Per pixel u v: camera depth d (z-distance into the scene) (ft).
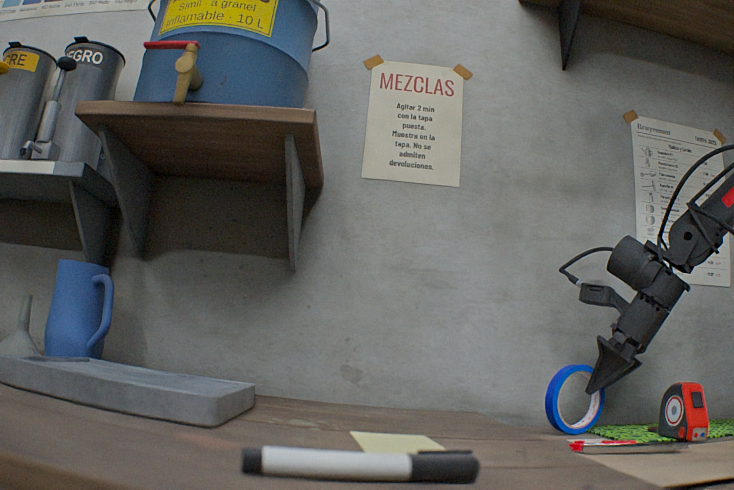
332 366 2.642
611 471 1.129
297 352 2.649
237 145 2.254
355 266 2.739
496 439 1.687
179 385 1.702
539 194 2.852
